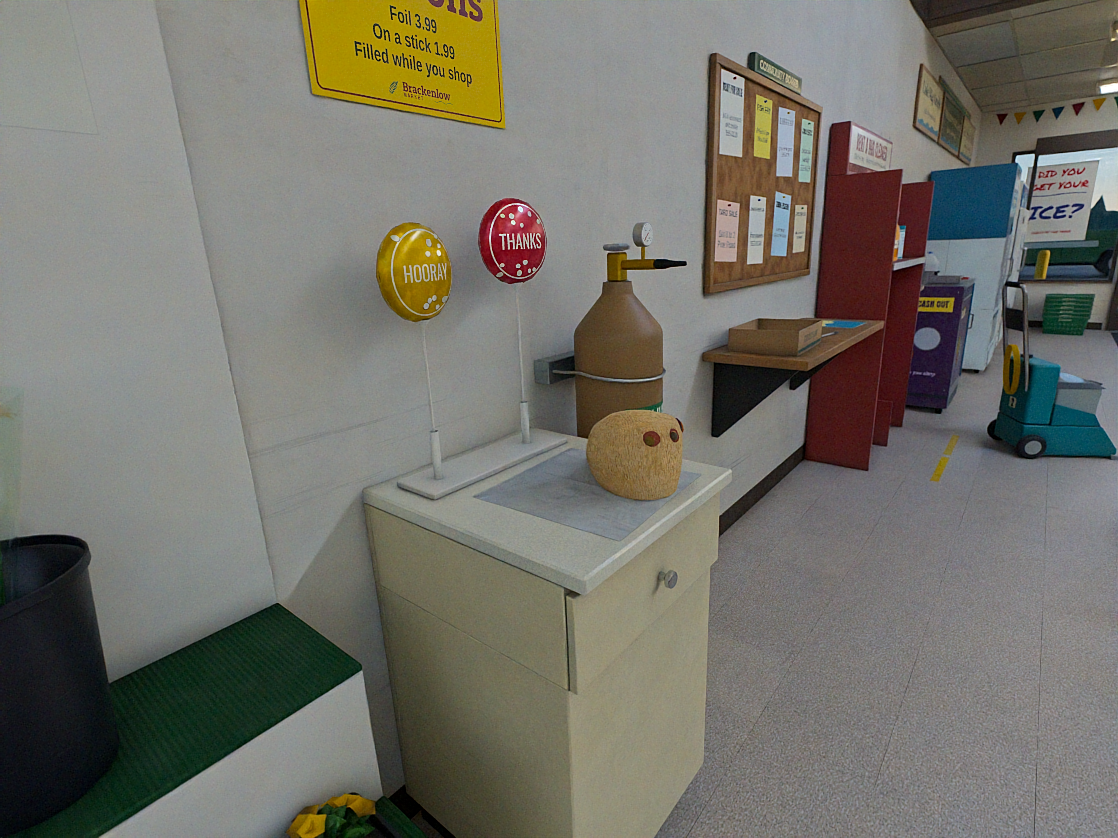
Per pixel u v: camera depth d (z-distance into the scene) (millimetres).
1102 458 3358
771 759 1503
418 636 1142
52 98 707
